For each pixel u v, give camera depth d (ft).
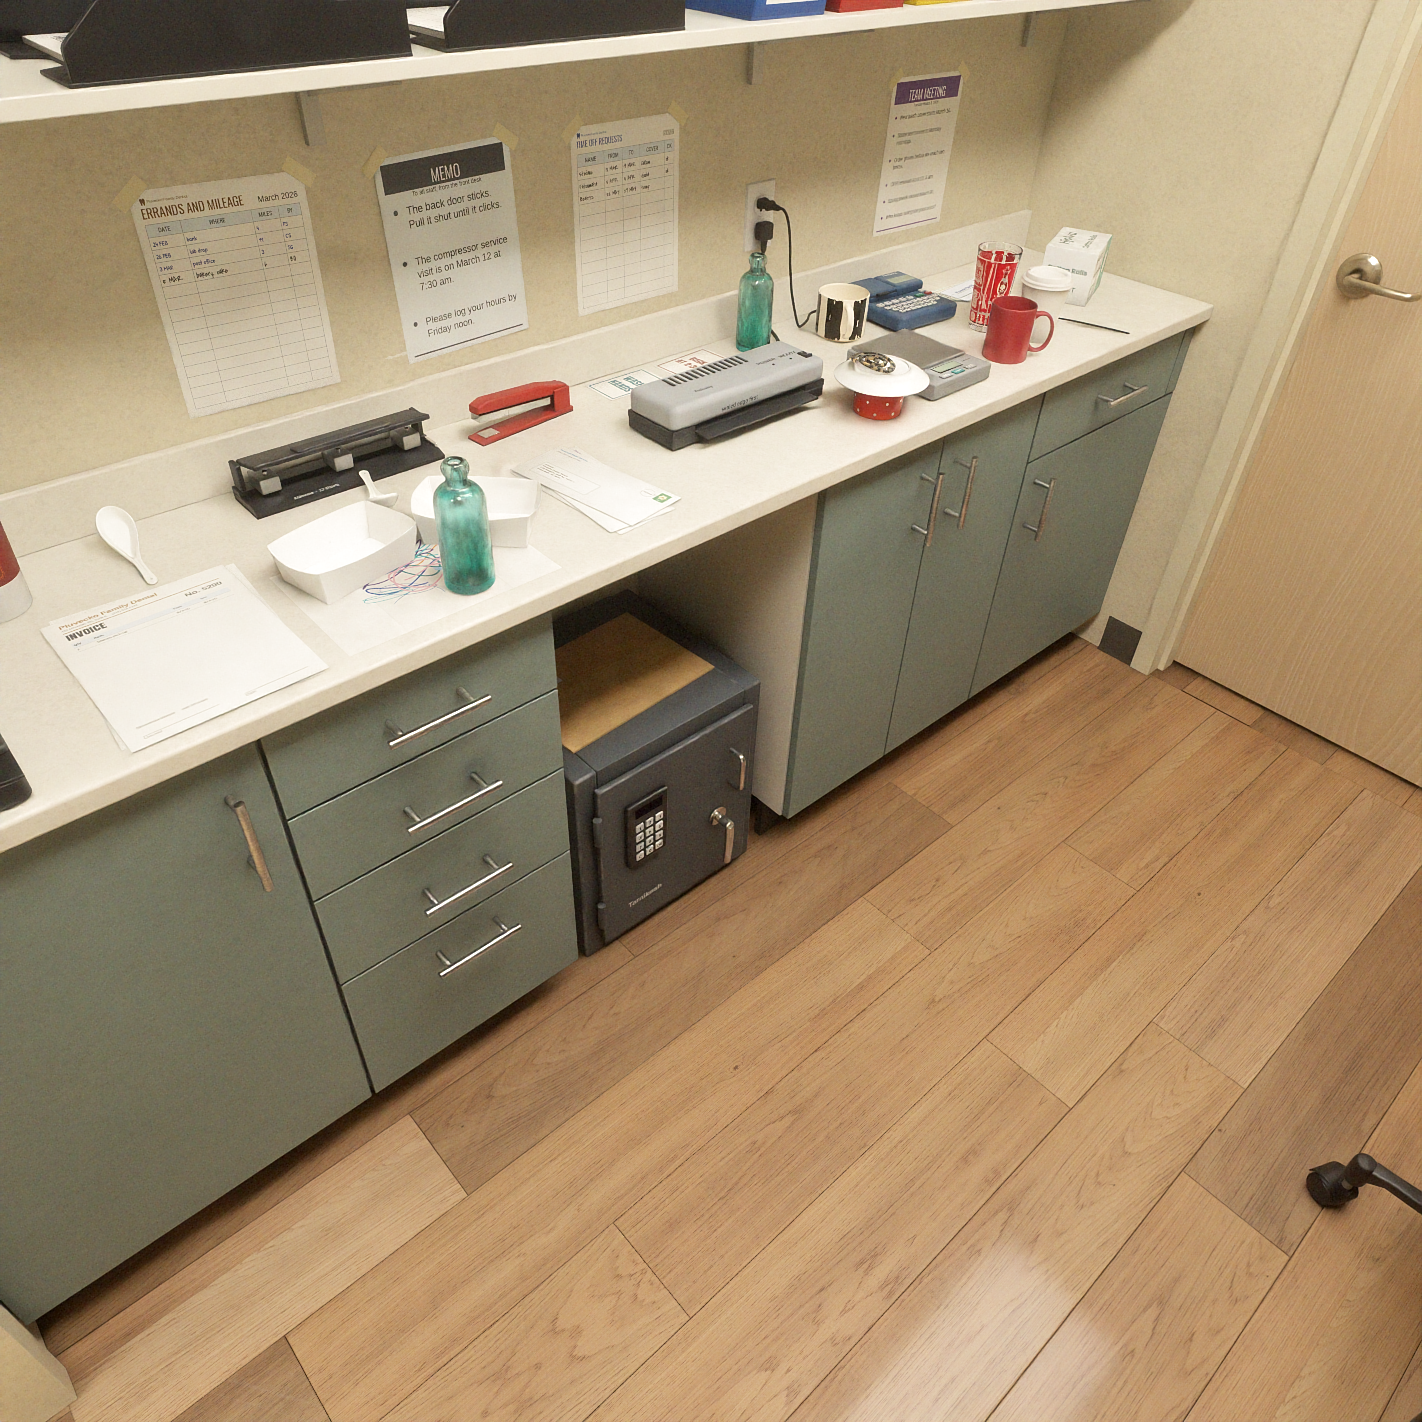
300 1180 5.391
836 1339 4.912
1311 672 8.144
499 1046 6.014
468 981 5.456
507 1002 5.807
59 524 4.400
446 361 5.311
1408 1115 5.881
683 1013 6.223
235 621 4.059
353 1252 5.132
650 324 6.002
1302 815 7.670
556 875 5.511
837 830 7.397
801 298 6.733
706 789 6.336
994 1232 5.311
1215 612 8.532
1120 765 8.017
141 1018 4.100
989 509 6.707
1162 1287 5.137
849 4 4.838
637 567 4.602
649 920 6.738
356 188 4.587
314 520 4.362
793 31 4.608
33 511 4.307
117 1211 4.554
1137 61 6.991
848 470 5.306
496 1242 5.192
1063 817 7.573
